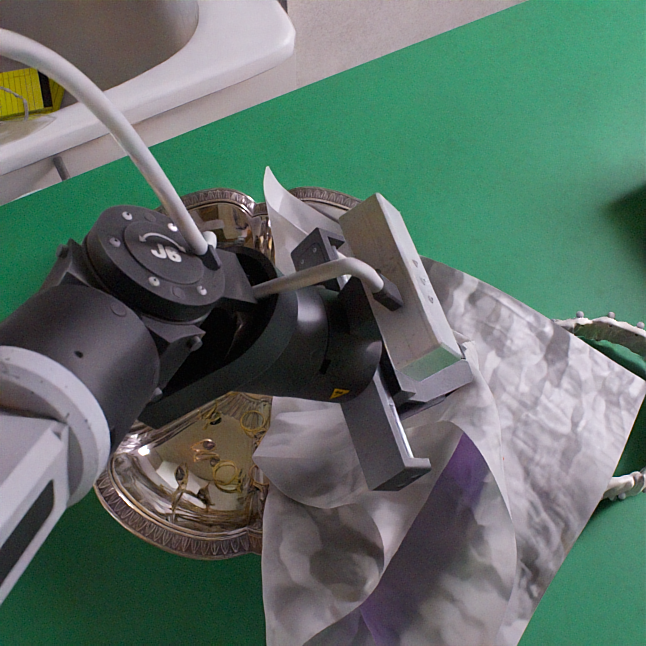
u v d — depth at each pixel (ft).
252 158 2.374
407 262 1.180
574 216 2.297
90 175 2.337
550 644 1.770
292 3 3.081
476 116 2.462
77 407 0.766
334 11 3.232
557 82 2.533
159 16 3.453
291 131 2.423
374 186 2.334
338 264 1.051
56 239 2.235
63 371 0.778
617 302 2.169
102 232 0.971
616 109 2.485
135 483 1.831
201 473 1.930
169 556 1.845
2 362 0.756
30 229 2.249
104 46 3.561
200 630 1.773
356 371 1.254
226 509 1.866
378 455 1.249
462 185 2.340
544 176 2.361
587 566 1.849
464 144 2.411
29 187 2.921
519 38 2.619
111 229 0.988
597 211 2.306
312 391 1.239
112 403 0.820
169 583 1.818
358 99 2.486
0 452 0.709
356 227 1.248
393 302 1.136
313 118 2.448
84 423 0.771
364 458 1.270
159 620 1.781
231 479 1.894
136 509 1.752
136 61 3.508
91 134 2.765
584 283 2.195
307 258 1.455
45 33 3.595
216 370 1.087
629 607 1.809
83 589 1.809
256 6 2.978
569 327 2.014
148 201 2.298
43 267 2.192
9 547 0.677
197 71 2.824
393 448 1.228
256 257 1.144
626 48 2.607
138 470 1.877
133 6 3.589
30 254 2.211
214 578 1.825
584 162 2.387
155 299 0.952
